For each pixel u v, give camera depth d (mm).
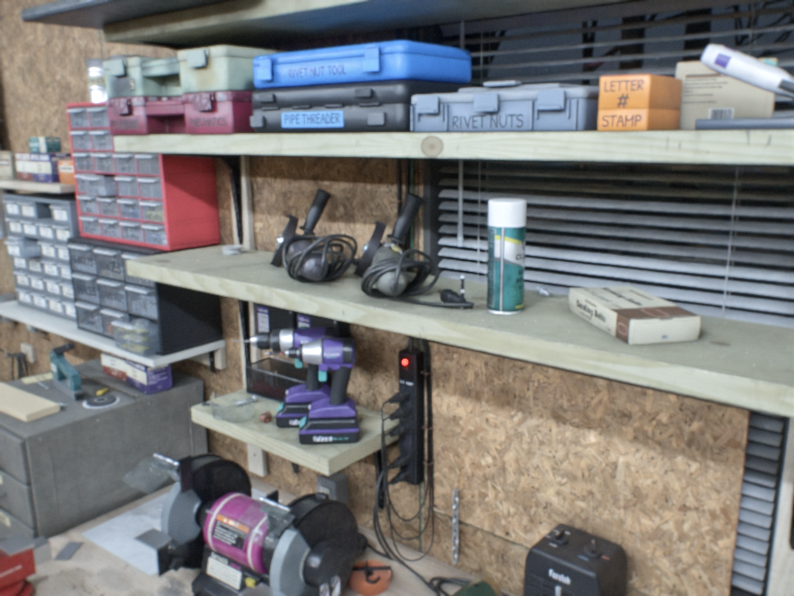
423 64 1161
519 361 1427
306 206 1743
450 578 1589
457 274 1533
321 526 1422
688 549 1276
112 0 1332
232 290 1493
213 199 1944
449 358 1538
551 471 1428
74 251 2143
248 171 1844
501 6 1198
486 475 1534
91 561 1695
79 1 1399
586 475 1379
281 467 2004
